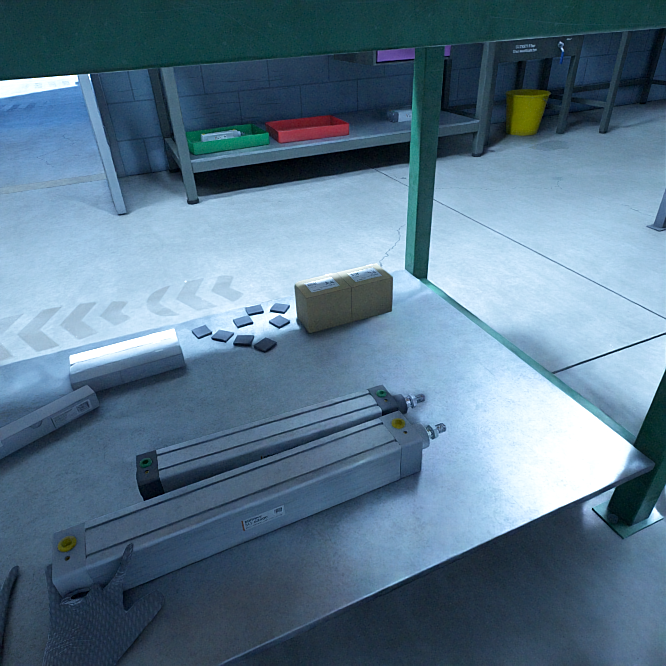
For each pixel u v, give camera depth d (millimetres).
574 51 3154
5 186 2889
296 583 651
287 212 2331
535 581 813
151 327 1521
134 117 2835
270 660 730
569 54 3150
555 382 994
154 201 2547
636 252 1826
